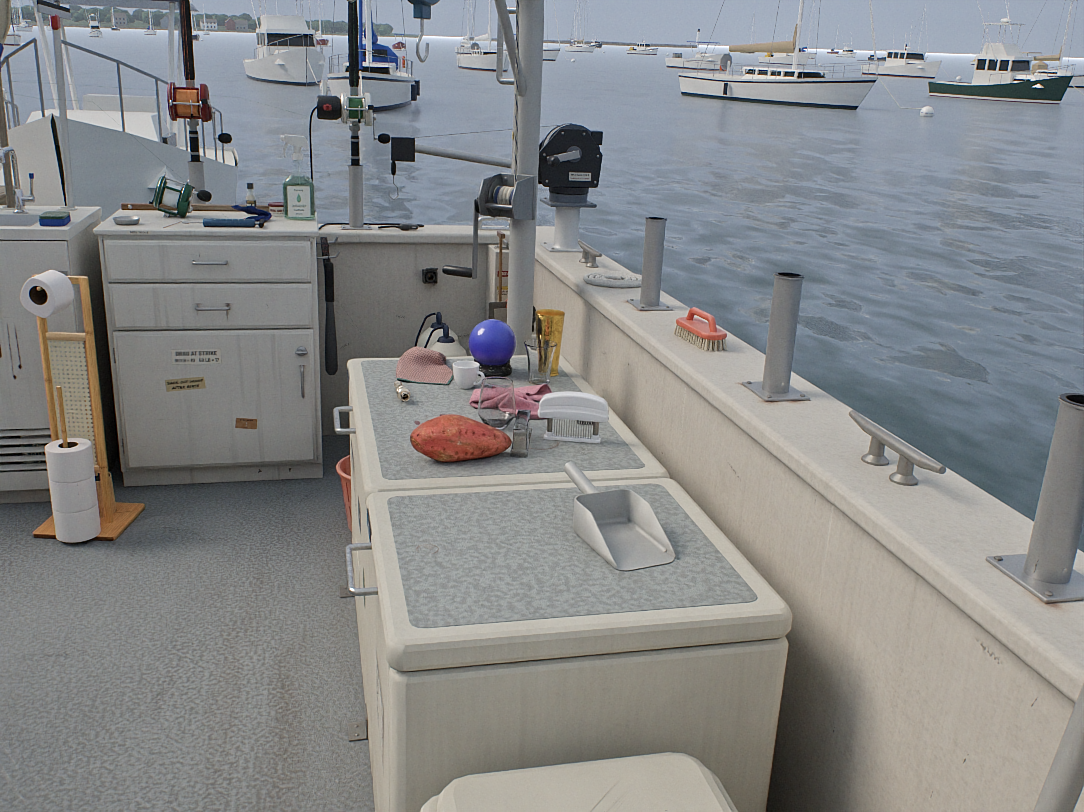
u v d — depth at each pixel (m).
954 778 1.255
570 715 1.388
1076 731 0.959
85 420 2.868
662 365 2.264
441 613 1.369
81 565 2.738
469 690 1.338
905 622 1.350
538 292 3.486
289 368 3.216
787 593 1.690
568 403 2.013
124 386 3.118
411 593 1.418
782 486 1.696
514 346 2.458
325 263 3.266
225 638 2.420
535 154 2.710
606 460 1.951
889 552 1.383
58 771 1.943
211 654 2.351
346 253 3.597
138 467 3.214
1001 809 1.169
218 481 3.323
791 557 1.672
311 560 2.823
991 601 1.141
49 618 2.472
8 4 3.066
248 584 2.677
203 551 2.848
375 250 3.617
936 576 1.229
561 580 1.474
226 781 1.936
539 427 2.120
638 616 1.386
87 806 1.855
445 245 3.668
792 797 1.696
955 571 1.208
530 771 1.304
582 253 3.161
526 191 2.662
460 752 1.367
